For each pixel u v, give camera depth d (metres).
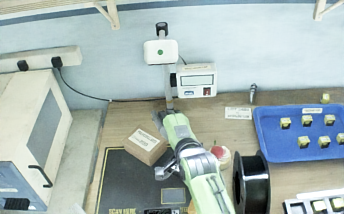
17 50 1.020
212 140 0.998
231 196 0.840
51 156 0.945
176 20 0.963
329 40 1.020
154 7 0.927
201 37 1.012
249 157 0.736
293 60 1.086
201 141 0.998
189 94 0.889
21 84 0.936
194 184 0.573
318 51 1.056
